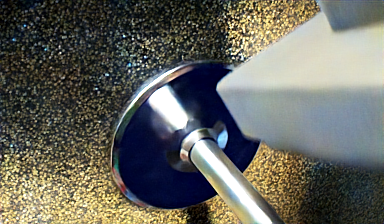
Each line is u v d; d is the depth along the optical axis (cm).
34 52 102.2
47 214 116.8
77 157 113.5
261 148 127.7
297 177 135.5
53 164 112.5
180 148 114.3
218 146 114.8
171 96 110.4
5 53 100.6
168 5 106.6
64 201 116.8
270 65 5.2
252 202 97.4
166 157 115.2
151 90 109.1
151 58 109.9
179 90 110.4
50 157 111.6
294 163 133.1
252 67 5.6
